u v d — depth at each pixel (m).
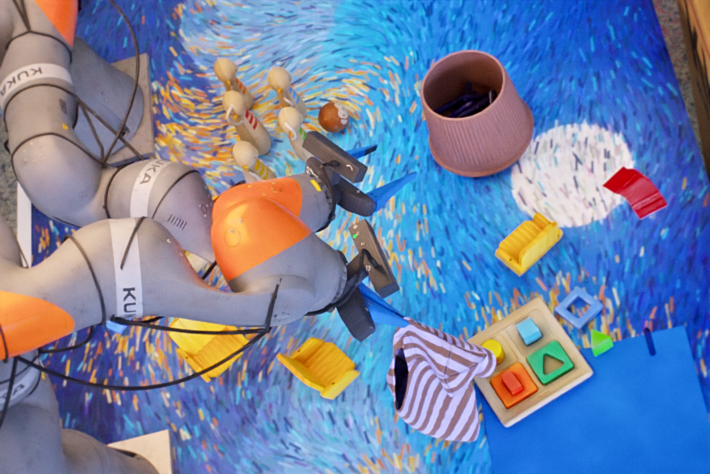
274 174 2.858
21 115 2.597
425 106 2.687
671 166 2.681
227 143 3.006
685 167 2.671
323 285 2.086
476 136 2.679
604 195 2.690
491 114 2.653
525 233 2.688
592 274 2.615
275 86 2.872
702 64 2.840
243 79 3.081
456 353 2.337
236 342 2.747
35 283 1.943
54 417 2.323
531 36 2.922
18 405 2.278
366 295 2.229
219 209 2.395
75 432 2.503
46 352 2.149
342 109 2.899
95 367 2.819
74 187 2.550
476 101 2.808
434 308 2.672
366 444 2.573
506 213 2.731
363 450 2.569
